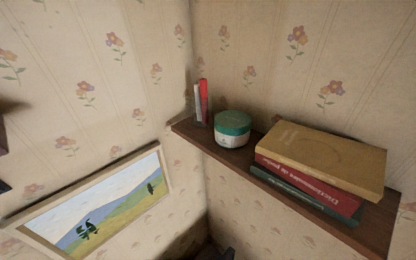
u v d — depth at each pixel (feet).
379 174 0.847
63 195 1.360
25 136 1.149
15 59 0.996
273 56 1.204
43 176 1.306
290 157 0.964
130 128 1.619
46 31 1.028
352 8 0.858
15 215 1.255
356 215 0.884
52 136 1.240
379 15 0.815
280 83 1.254
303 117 1.247
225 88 1.655
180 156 2.267
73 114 1.268
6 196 1.220
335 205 0.890
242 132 1.340
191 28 1.619
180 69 1.728
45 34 1.030
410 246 1.165
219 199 2.846
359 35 0.878
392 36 0.815
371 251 0.826
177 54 1.638
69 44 1.108
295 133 1.135
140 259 2.597
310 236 1.742
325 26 0.948
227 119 1.413
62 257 1.599
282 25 1.083
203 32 1.540
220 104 1.806
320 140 1.066
